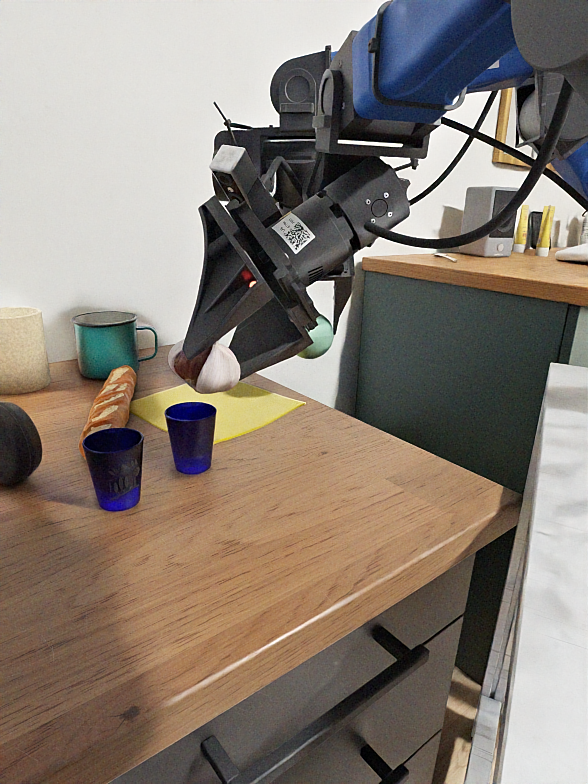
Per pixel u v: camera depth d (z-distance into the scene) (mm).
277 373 1113
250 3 847
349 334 1215
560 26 152
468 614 1113
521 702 231
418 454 533
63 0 687
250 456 519
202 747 329
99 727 246
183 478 474
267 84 908
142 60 771
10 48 667
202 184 888
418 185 1216
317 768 433
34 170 726
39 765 227
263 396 677
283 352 429
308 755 417
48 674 273
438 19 253
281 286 375
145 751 258
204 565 361
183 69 812
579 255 1130
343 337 1206
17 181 717
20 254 746
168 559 366
